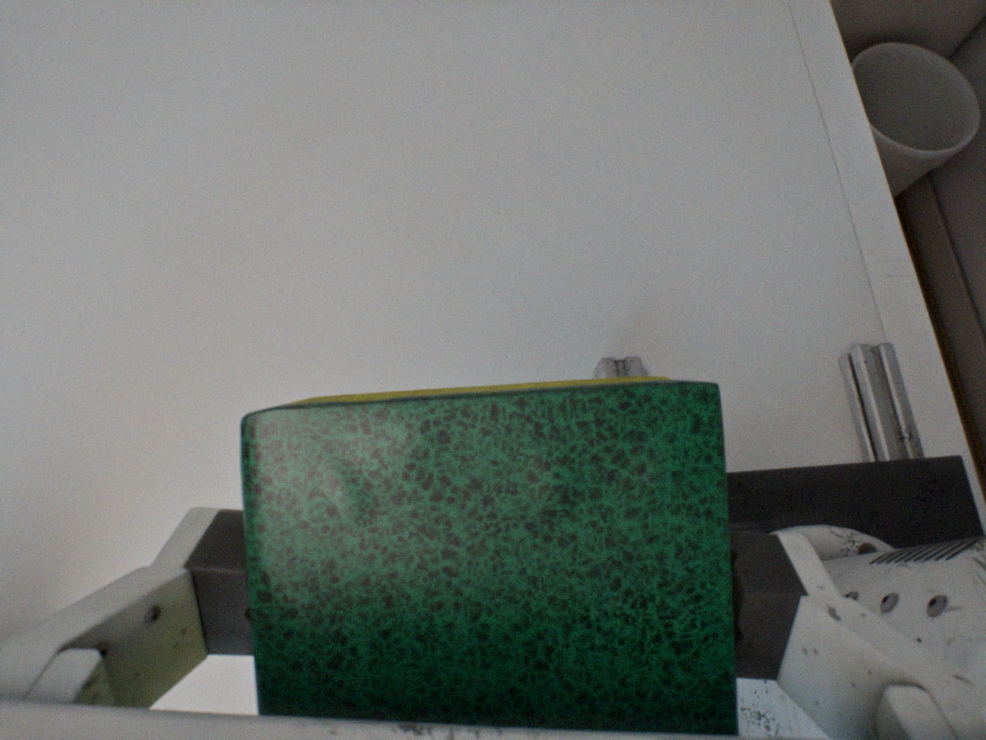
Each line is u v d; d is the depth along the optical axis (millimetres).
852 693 98
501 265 370
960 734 81
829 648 100
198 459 324
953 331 1359
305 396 338
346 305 356
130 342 340
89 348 338
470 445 99
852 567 232
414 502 99
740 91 422
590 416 100
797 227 392
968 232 1320
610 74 419
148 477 320
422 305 359
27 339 337
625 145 402
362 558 99
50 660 86
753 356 363
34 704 72
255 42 407
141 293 349
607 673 100
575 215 384
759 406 354
